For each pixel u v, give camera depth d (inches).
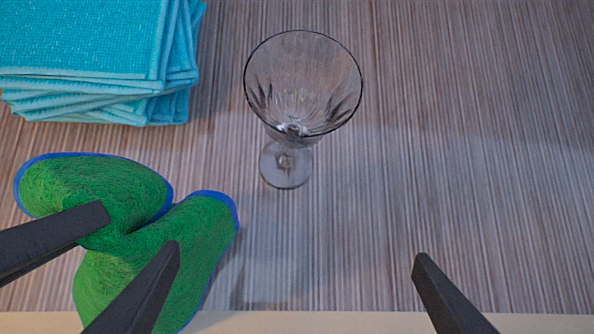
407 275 15.49
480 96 18.74
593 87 19.54
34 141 15.91
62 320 13.85
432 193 16.79
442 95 18.56
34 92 13.40
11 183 15.26
